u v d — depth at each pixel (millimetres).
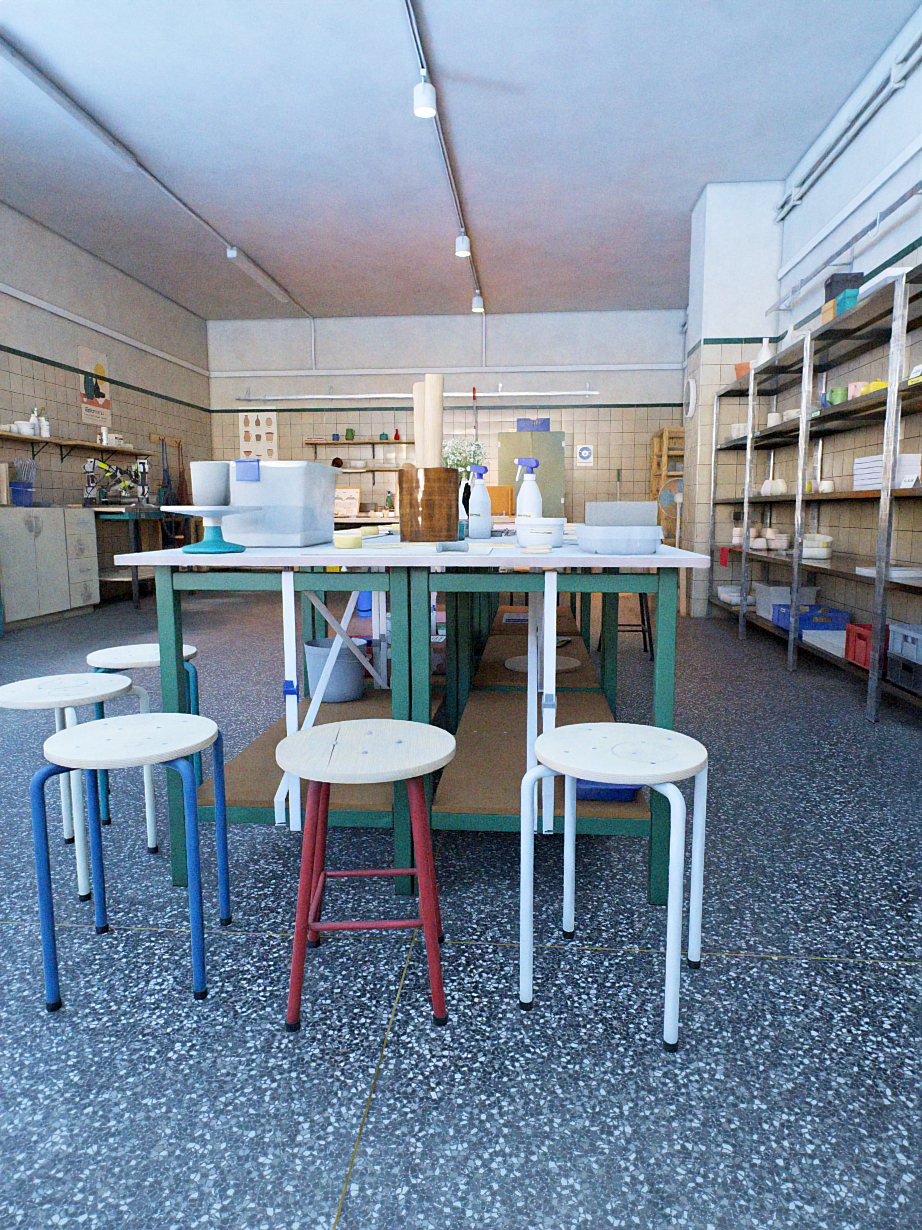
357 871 1511
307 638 2819
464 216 6412
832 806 2281
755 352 5905
